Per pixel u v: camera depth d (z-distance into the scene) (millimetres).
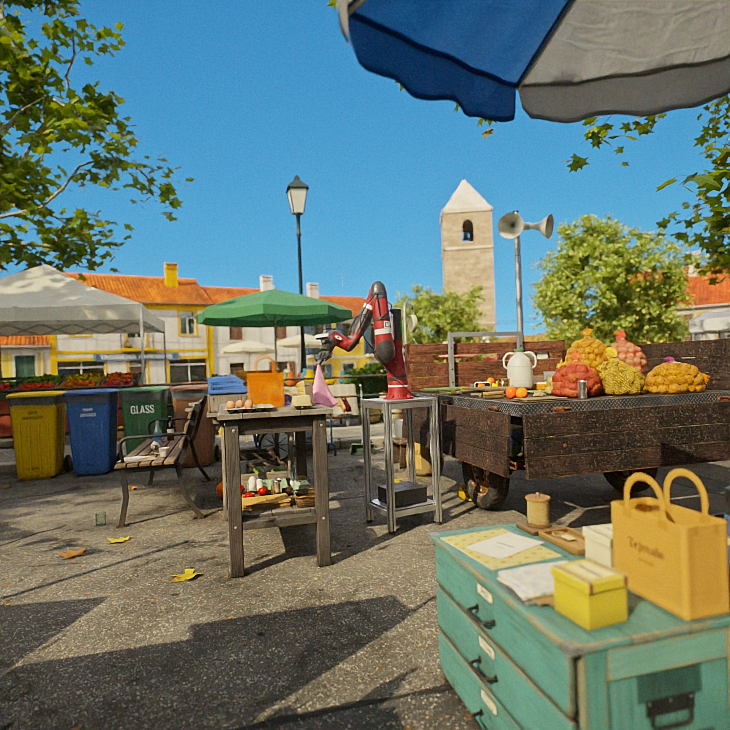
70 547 3371
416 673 1853
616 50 1591
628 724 1089
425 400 3504
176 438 5108
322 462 2884
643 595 1259
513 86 1697
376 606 2381
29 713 1712
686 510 1273
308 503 2973
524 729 1253
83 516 4109
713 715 1140
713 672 1141
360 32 1283
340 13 1097
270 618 2304
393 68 1328
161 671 1926
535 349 5202
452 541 1706
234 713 1673
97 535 3604
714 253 8440
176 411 5964
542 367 5219
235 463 2774
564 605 1182
